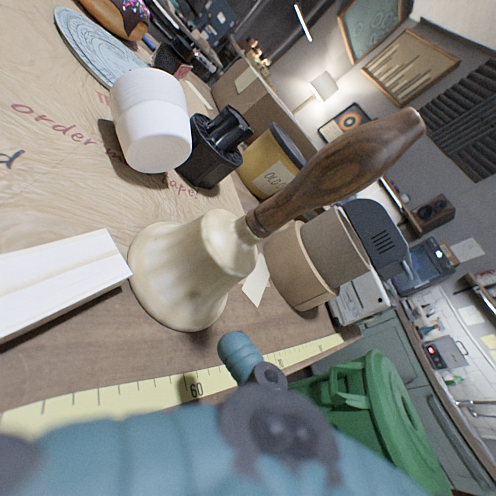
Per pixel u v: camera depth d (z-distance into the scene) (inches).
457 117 71.27
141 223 6.51
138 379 4.38
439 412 46.50
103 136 6.87
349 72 101.38
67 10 8.42
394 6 82.43
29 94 5.49
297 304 10.80
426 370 48.78
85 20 9.00
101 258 4.44
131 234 6.05
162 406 4.43
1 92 4.99
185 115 6.83
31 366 3.23
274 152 12.56
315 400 38.43
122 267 4.73
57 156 5.28
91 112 6.94
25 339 3.33
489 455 47.02
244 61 17.17
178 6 59.65
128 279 5.39
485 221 62.63
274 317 9.37
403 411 32.62
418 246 61.44
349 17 80.92
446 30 77.82
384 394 31.45
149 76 6.15
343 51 93.05
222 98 17.98
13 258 3.23
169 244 5.45
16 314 2.97
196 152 8.60
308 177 3.95
